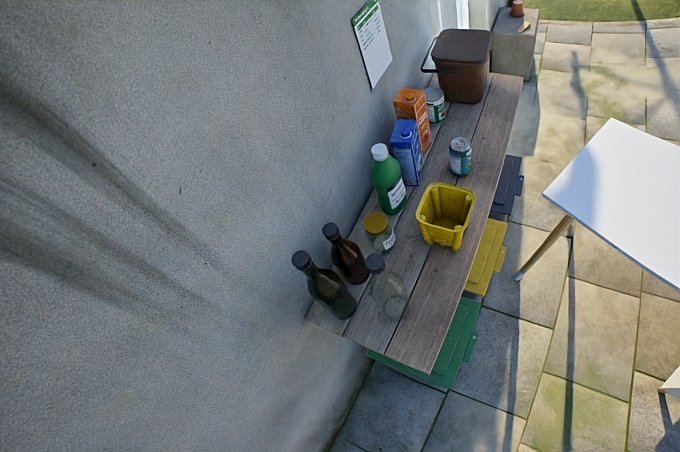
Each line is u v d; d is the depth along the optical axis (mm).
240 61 486
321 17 614
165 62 381
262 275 687
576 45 2446
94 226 360
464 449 1306
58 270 330
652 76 2043
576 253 1605
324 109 717
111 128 347
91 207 351
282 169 654
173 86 403
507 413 1332
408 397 1511
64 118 298
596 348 1340
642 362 1247
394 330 797
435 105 1038
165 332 497
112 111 342
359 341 807
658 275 796
